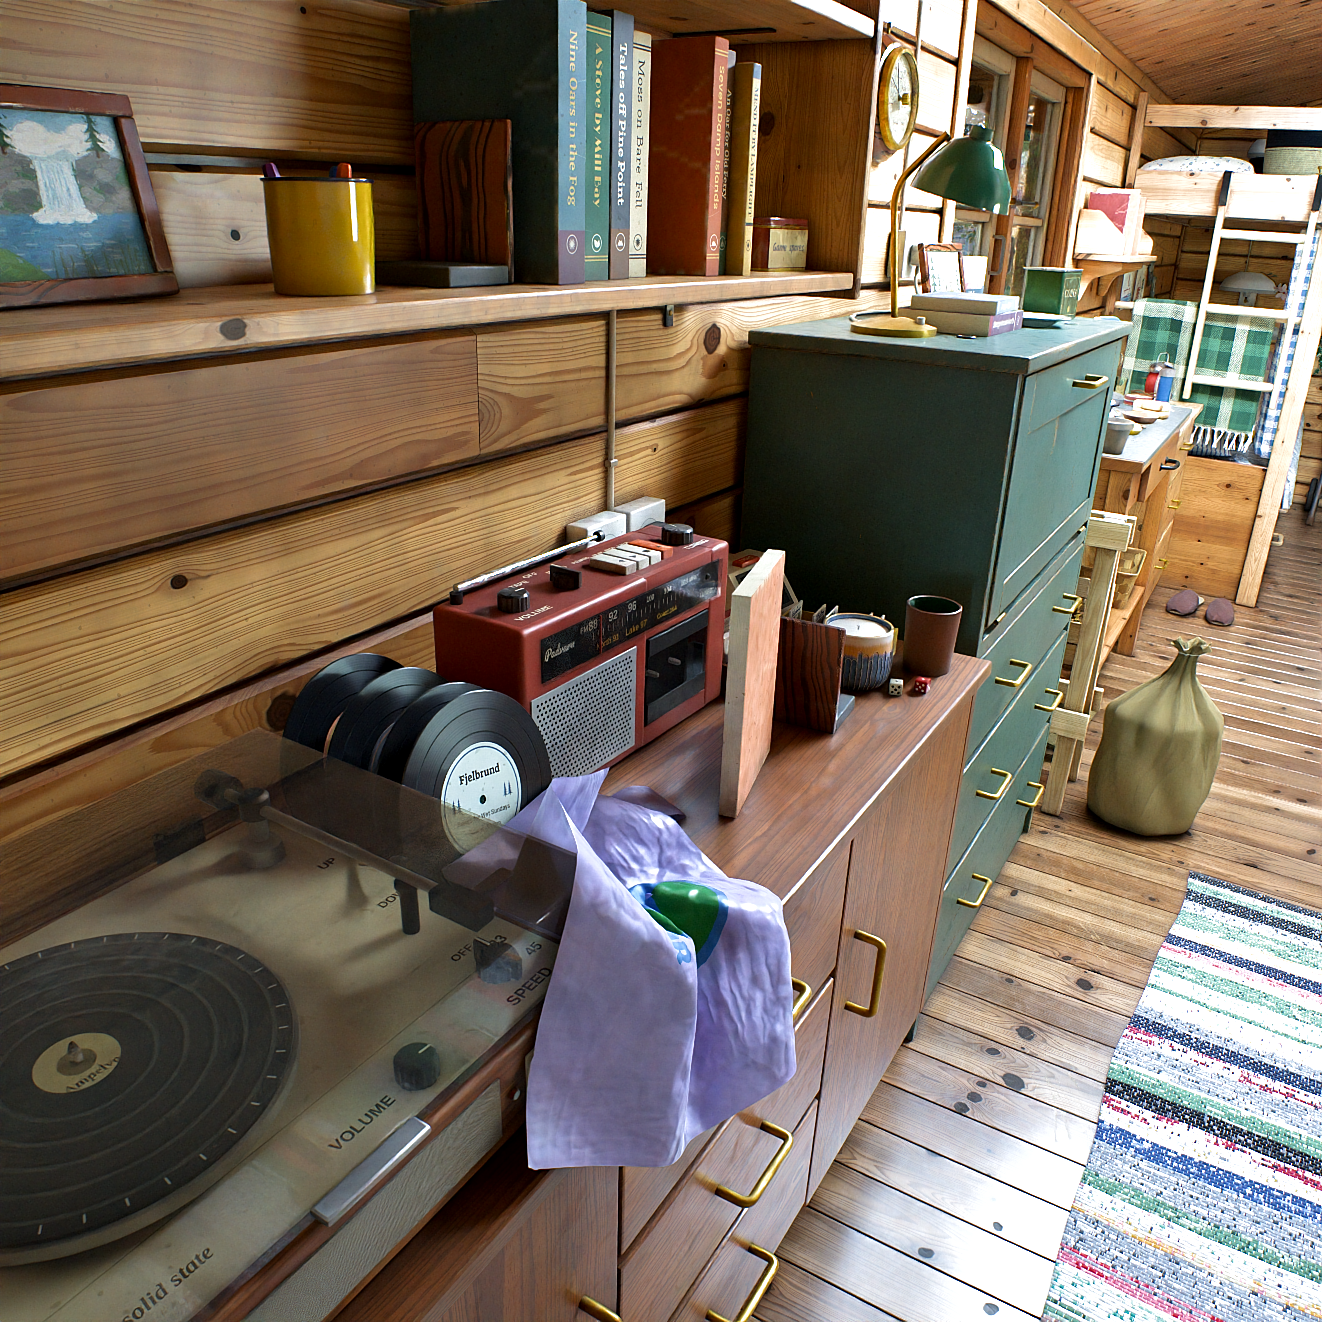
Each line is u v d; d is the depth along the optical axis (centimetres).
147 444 76.1
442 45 83.5
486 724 83.5
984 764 170.5
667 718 112.9
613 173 91.0
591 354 120.6
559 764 97.3
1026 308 187.3
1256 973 190.7
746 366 153.8
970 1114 159.5
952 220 213.8
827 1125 123.6
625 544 109.2
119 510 75.4
